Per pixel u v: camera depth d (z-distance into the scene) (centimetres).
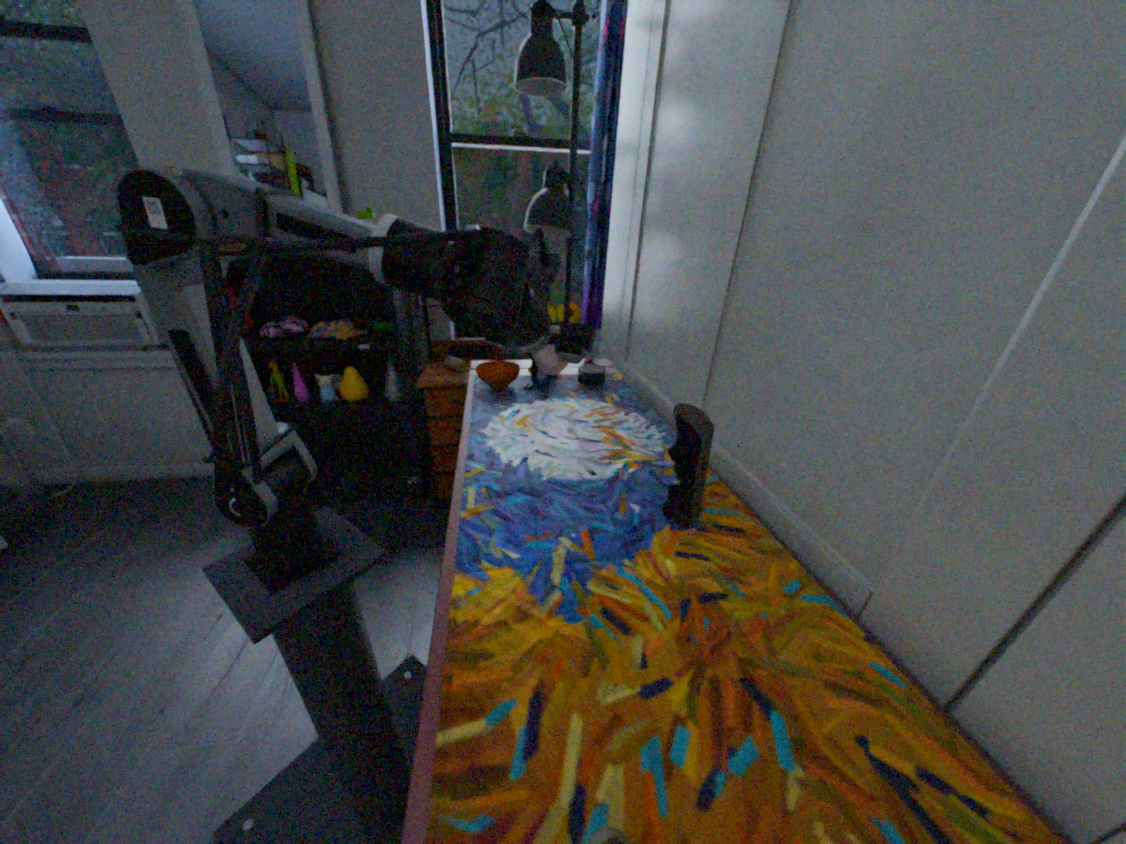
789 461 53.0
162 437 185.6
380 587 137.6
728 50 62.4
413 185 154.3
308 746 94.7
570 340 46.0
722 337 67.3
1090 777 26.2
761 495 57.9
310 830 80.5
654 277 94.3
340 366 175.6
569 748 31.1
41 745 93.6
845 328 43.7
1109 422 24.7
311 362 173.1
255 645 117.4
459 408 157.5
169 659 113.0
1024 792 29.6
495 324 35.5
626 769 30.0
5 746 93.3
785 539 53.4
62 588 134.2
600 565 48.6
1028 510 28.7
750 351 60.1
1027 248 28.7
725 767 30.2
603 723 32.8
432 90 150.4
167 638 118.7
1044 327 27.4
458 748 31.0
